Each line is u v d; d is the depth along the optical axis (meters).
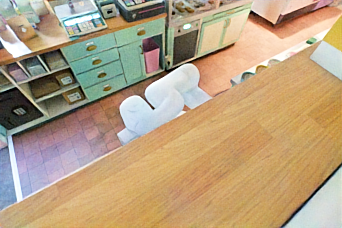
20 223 0.202
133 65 2.141
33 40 1.503
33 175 1.758
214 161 0.254
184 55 2.546
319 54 0.378
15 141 1.949
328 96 0.334
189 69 0.578
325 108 0.317
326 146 0.274
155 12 1.777
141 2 1.680
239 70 2.759
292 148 0.270
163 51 2.268
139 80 2.373
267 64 1.453
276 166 0.253
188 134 0.276
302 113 0.309
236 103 0.315
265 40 3.256
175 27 2.080
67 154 1.894
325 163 0.259
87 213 0.210
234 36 2.844
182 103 0.527
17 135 1.990
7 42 1.474
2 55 1.382
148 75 2.445
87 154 1.904
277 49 3.116
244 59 2.916
